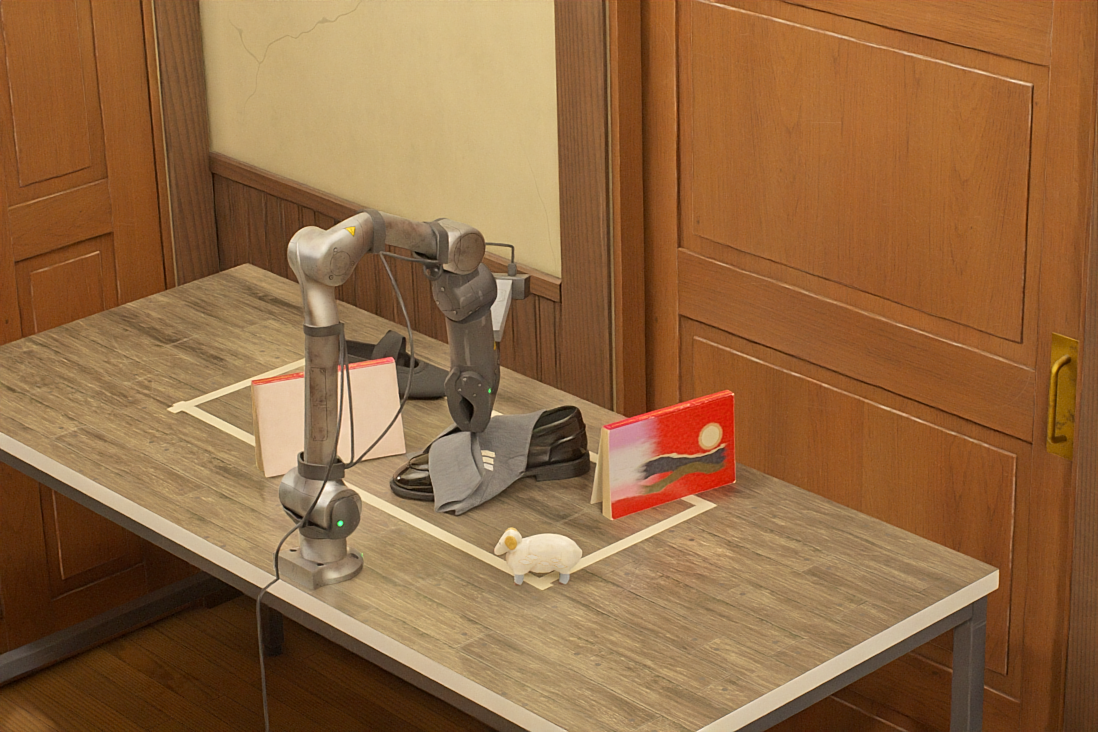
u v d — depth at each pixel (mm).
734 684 3478
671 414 3910
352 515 3722
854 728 4283
